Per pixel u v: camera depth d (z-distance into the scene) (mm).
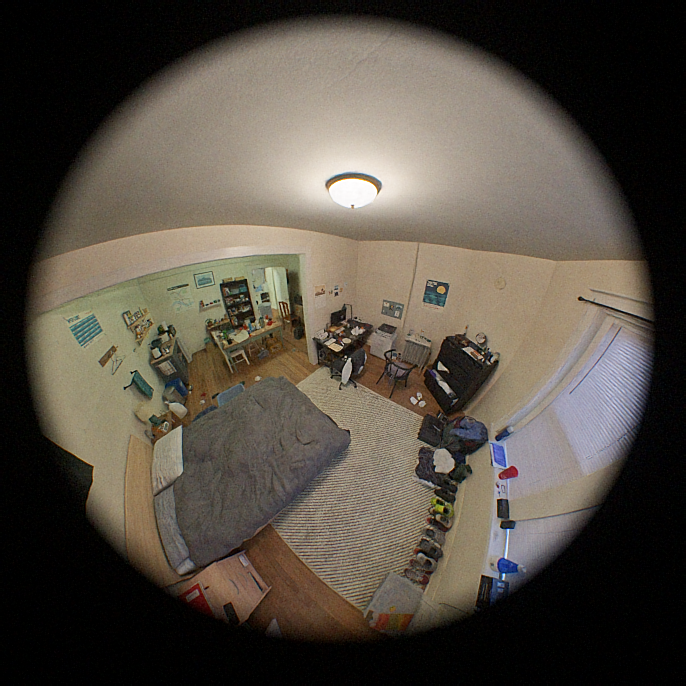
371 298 3346
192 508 370
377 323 3498
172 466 554
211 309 3303
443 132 163
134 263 510
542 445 374
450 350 1872
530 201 232
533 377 726
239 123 143
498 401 1154
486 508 422
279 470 908
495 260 1318
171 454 634
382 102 121
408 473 1212
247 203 706
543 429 436
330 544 581
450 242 1613
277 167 400
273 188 582
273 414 1433
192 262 931
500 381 1279
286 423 1322
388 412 2072
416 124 166
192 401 1833
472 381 1450
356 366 2202
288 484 811
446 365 1975
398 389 2499
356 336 2872
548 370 554
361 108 146
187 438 904
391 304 3058
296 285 5098
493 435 916
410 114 139
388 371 2337
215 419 1189
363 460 1423
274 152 303
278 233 1557
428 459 1247
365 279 3251
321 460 1070
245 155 279
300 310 4621
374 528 708
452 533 461
